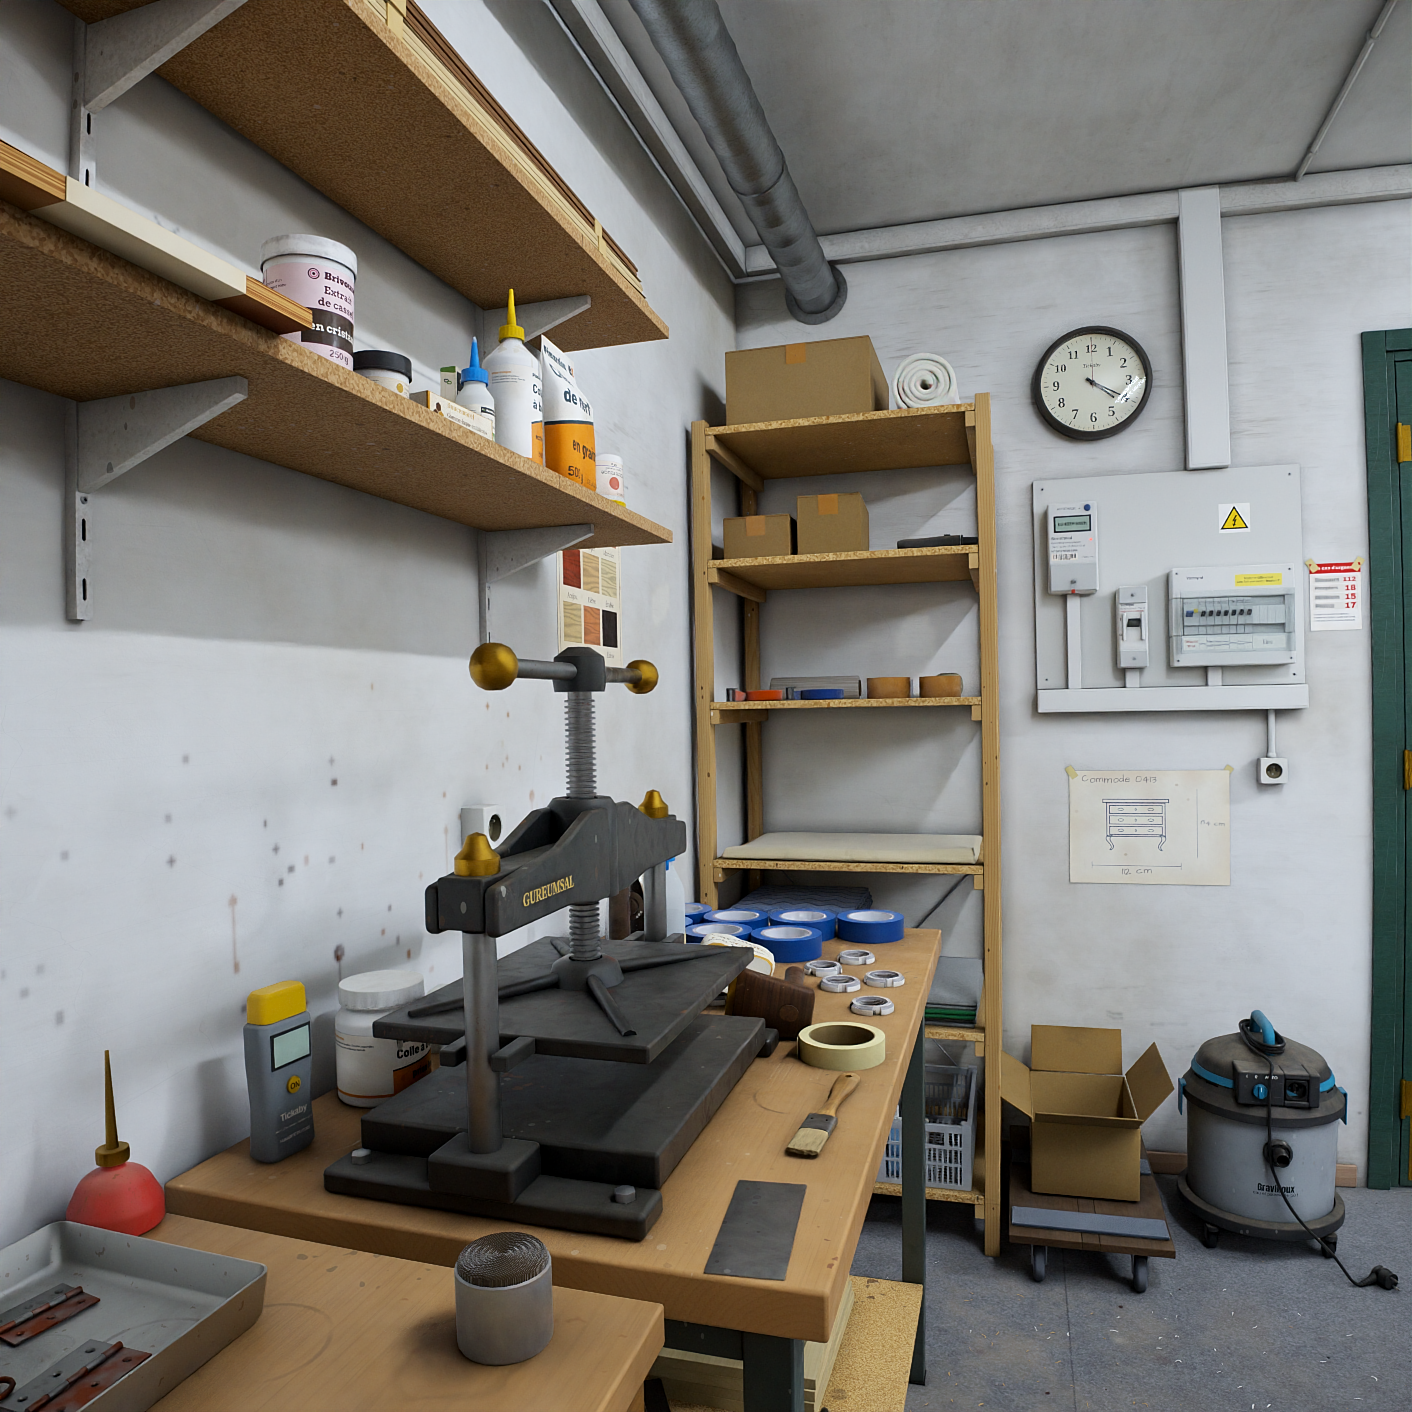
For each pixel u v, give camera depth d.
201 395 0.770
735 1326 0.714
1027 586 2.694
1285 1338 1.882
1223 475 2.532
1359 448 2.454
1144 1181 2.332
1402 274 2.415
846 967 1.587
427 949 1.326
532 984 0.992
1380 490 2.432
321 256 0.821
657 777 2.207
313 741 1.113
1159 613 2.583
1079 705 2.613
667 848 1.187
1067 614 2.623
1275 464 2.512
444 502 1.255
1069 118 2.218
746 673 2.872
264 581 1.041
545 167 1.233
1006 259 2.694
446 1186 0.810
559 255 1.291
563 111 1.770
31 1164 0.766
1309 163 2.356
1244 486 2.518
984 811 2.230
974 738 2.741
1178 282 2.570
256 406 0.840
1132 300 2.603
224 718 0.984
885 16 1.874
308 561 1.108
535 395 1.200
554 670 0.958
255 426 0.899
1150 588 2.588
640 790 2.104
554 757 1.710
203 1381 0.584
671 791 2.296
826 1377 1.521
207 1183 0.868
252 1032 0.903
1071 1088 2.580
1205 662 2.496
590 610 1.865
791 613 2.882
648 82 2.076
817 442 2.486
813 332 2.851
